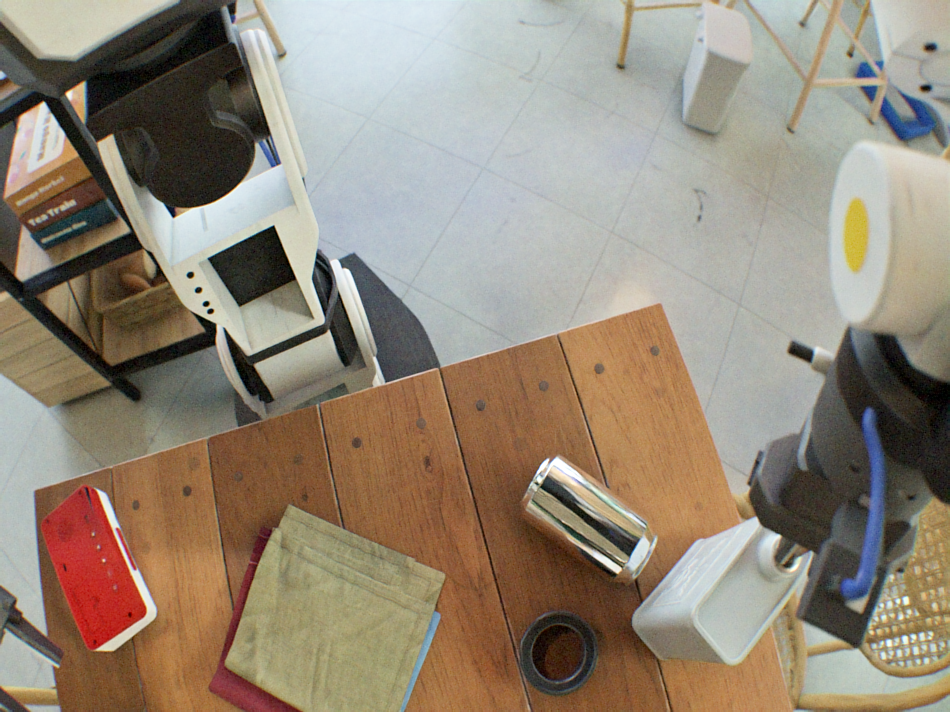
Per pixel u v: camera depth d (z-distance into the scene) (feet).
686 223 5.217
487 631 1.779
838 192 0.656
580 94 5.783
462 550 1.870
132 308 4.068
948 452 0.552
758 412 4.577
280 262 2.147
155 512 1.907
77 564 1.705
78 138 2.320
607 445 1.982
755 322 4.863
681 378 2.062
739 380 4.677
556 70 5.912
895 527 0.833
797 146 5.614
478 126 5.618
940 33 0.499
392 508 1.919
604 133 5.590
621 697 1.691
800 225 5.236
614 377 2.066
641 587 1.815
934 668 1.669
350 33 6.187
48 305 3.539
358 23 6.252
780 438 1.094
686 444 1.977
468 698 1.704
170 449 1.989
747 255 5.102
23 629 1.277
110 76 1.175
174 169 1.463
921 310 0.525
